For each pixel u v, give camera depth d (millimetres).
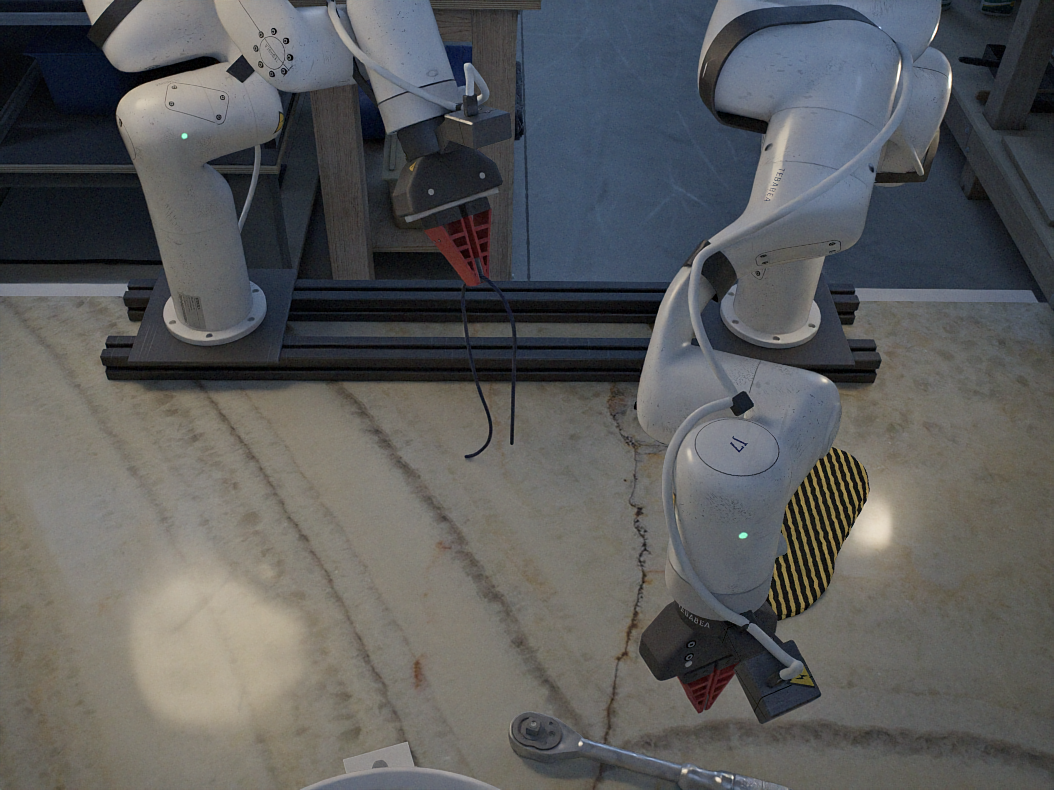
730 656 817
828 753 979
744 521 677
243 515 1161
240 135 1144
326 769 956
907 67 742
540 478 1210
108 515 1156
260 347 1286
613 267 2863
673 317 753
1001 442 1267
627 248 2924
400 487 1195
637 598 1097
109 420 1257
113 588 1089
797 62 752
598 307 1383
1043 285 2617
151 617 1065
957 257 2936
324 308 1384
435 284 1389
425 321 1394
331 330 1381
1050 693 1027
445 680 1024
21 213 2760
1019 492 1211
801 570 1121
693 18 3949
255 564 1115
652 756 973
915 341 1393
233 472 1205
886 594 1107
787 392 723
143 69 1127
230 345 1287
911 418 1292
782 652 715
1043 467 1239
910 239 2990
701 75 786
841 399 1312
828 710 1010
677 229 2993
